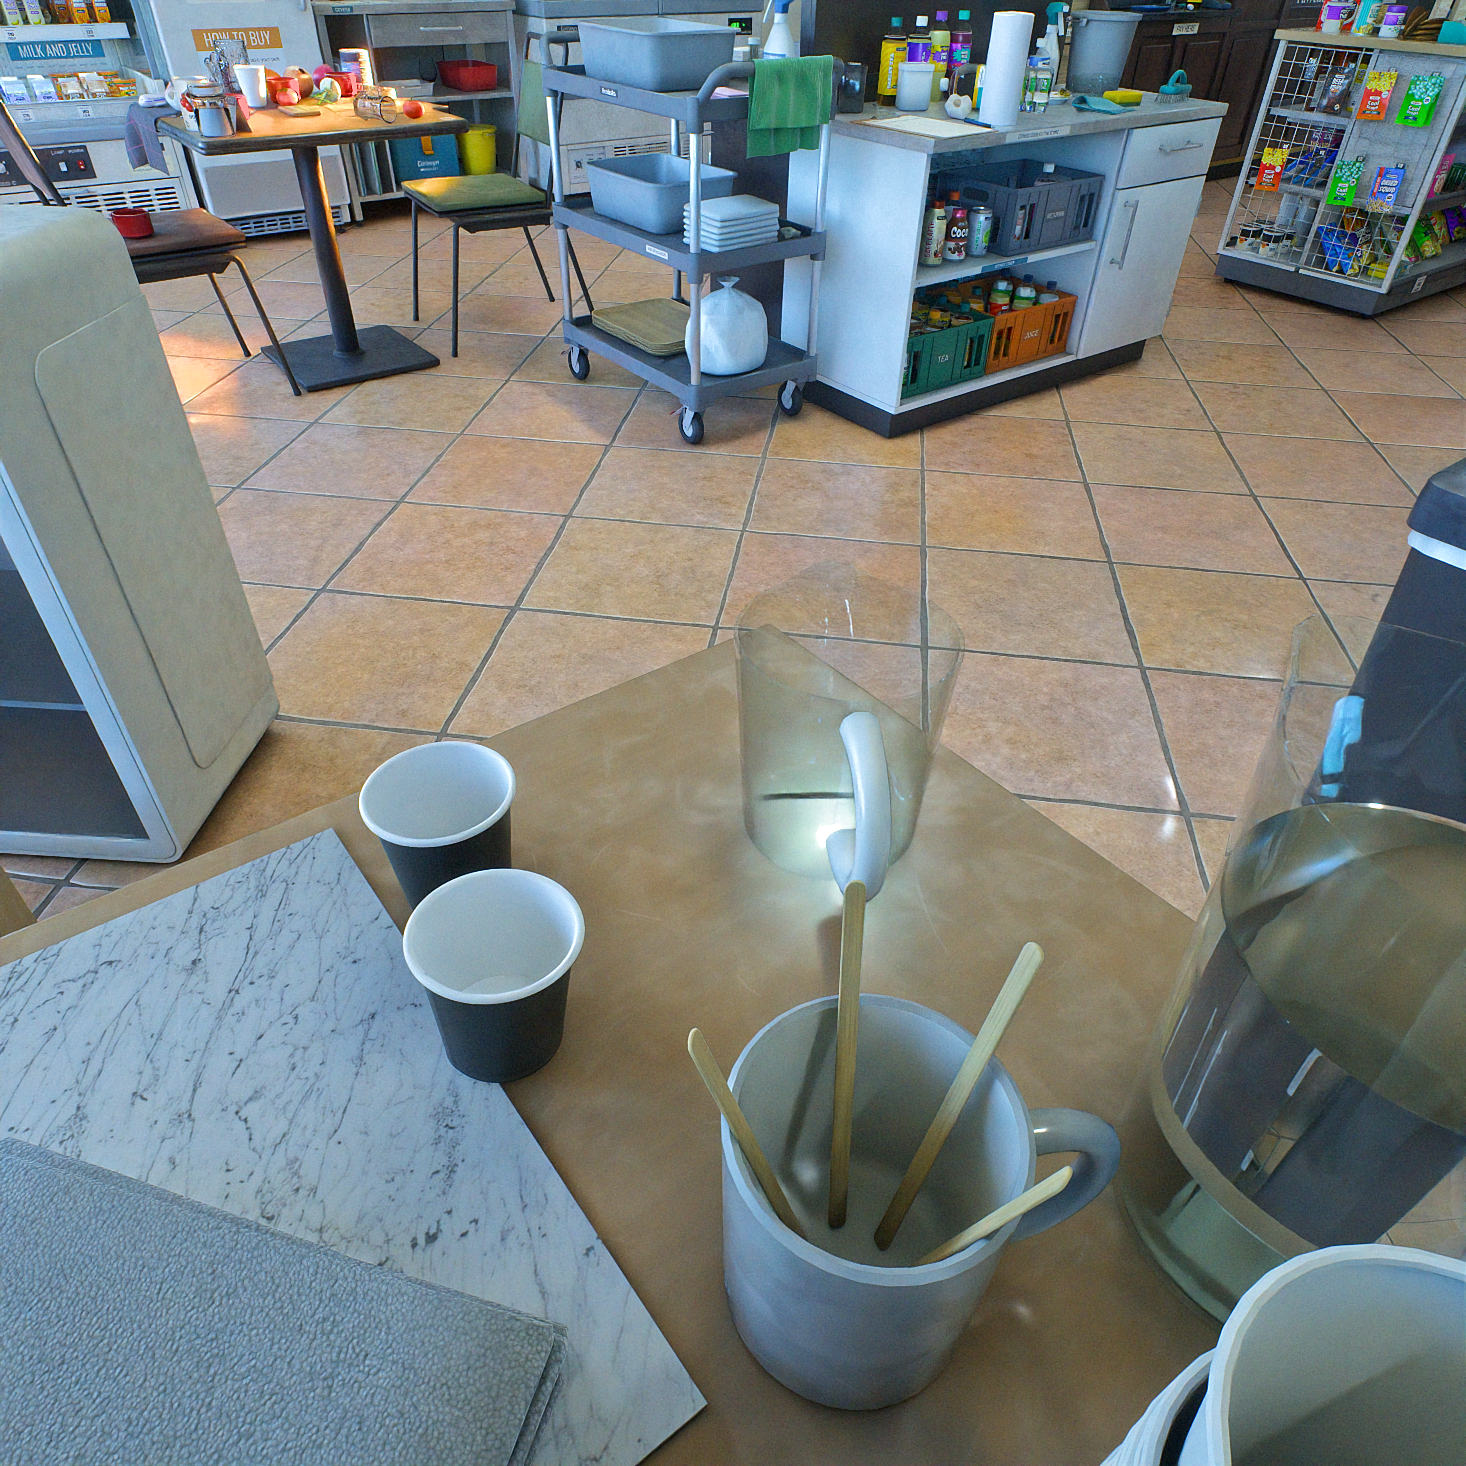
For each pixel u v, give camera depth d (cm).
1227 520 263.2
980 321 298.2
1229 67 562.3
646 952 42.1
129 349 137.5
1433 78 348.6
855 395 301.6
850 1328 25.1
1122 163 295.1
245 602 171.1
